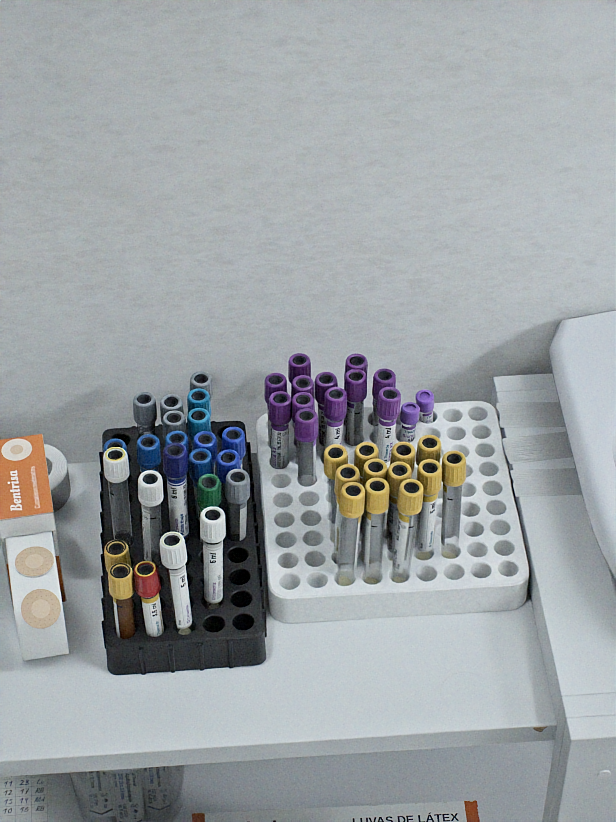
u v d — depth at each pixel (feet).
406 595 4.059
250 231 4.193
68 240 4.171
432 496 3.959
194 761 3.903
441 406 4.446
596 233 4.277
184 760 3.898
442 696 3.963
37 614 3.850
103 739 3.887
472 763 5.139
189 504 4.217
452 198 4.172
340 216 4.183
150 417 4.207
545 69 3.946
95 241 4.179
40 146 3.984
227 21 3.801
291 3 3.783
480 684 3.985
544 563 4.089
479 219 4.221
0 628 4.093
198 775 5.113
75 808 5.039
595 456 4.085
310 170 4.086
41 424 4.570
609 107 4.029
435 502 3.982
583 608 4.000
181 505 4.058
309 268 4.284
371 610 4.087
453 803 4.788
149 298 4.310
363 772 5.119
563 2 3.832
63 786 5.088
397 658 4.034
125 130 3.972
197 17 3.789
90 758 3.867
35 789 5.080
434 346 4.488
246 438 4.661
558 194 4.188
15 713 3.933
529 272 4.345
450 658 4.033
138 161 4.032
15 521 3.934
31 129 3.951
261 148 4.033
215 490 4.008
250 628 3.967
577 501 4.218
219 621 4.003
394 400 4.179
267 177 4.090
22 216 4.113
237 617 4.000
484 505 4.223
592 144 4.096
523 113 4.022
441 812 4.770
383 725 3.910
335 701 3.954
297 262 4.268
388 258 4.281
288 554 4.131
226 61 3.869
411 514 3.902
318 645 4.059
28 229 4.140
